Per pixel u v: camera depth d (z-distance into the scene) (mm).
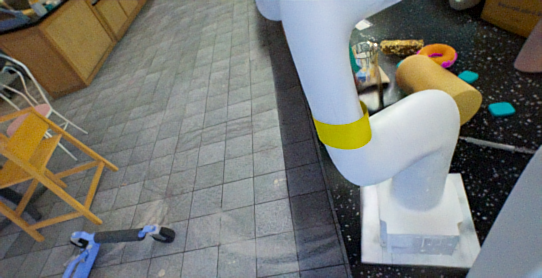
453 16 965
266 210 1628
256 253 1480
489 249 112
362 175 352
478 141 621
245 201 1715
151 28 4466
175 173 2072
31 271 1875
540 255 88
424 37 936
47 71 3520
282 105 2210
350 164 347
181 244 1656
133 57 3868
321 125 339
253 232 1562
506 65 751
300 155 1820
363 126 315
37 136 1754
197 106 2572
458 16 956
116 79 3549
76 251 1869
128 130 2661
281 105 2213
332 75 286
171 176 2064
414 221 475
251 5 3795
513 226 94
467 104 629
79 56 3679
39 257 1937
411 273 504
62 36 3466
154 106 2808
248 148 2010
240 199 1736
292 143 1913
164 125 2531
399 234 472
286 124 2053
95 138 2754
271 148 1943
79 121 3109
